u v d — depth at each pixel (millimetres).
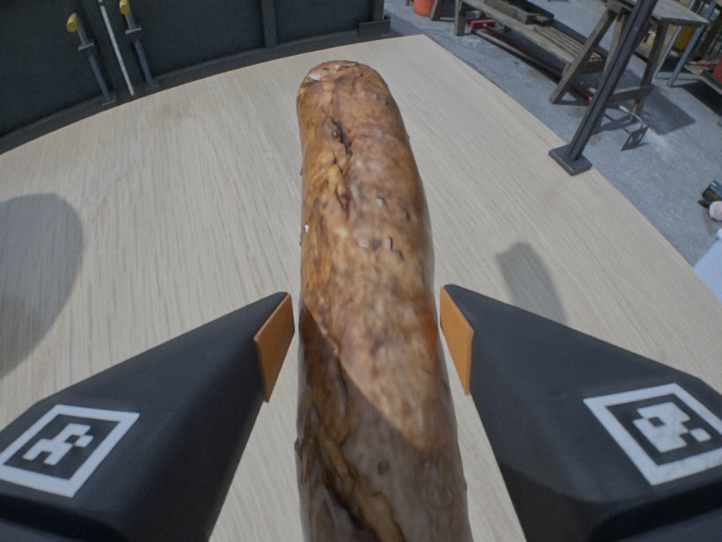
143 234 465
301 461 97
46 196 499
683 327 430
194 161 550
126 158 552
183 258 448
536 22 2281
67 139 582
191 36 879
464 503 94
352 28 1098
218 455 61
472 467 332
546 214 528
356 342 105
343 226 127
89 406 53
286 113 630
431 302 125
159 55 871
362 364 101
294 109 638
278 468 323
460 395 373
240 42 964
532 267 471
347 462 88
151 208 492
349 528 79
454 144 605
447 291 118
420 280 123
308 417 103
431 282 133
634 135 1902
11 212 477
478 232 498
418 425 93
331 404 100
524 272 466
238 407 73
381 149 144
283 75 708
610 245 503
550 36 2124
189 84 685
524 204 536
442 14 2929
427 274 128
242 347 81
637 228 529
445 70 758
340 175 142
